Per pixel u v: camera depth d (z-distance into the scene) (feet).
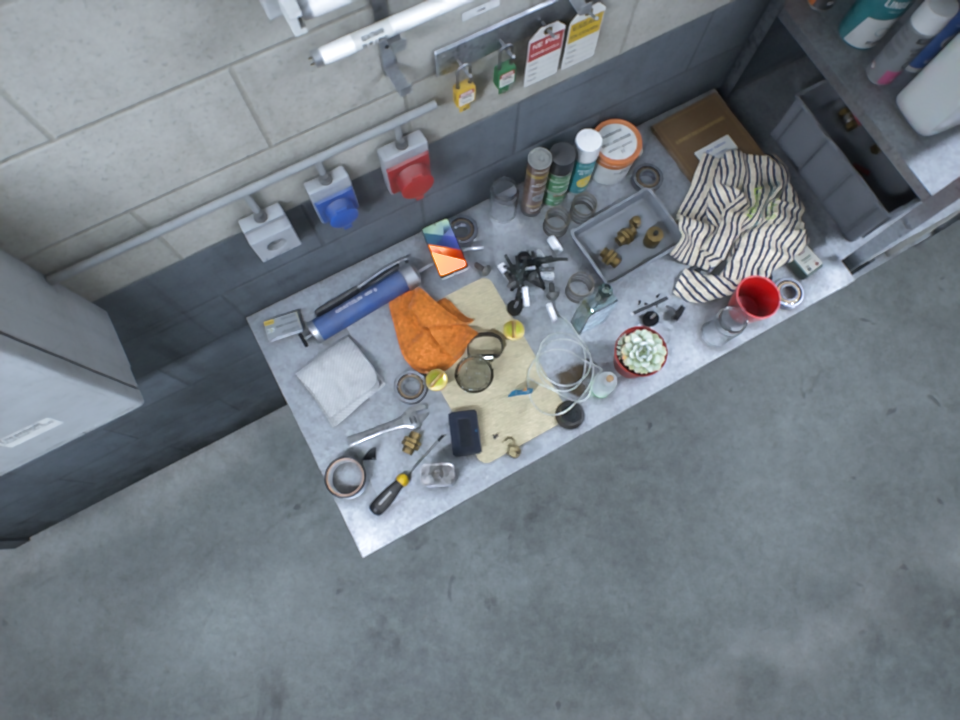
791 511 7.695
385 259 5.384
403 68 3.574
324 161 3.955
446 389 5.102
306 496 7.583
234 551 7.406
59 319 3.466
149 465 7.270
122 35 2.572
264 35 2.913
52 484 6.325
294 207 4.228
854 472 7.834
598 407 5.115
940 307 8.412
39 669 7.042
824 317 8.332
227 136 3.353
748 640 7.317
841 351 8.221
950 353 8.255
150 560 7.356
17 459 3.811
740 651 7.285
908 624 7.409
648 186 5.550
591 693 7.133
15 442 3.607
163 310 4.533
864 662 7.293
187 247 4.025
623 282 5.390
